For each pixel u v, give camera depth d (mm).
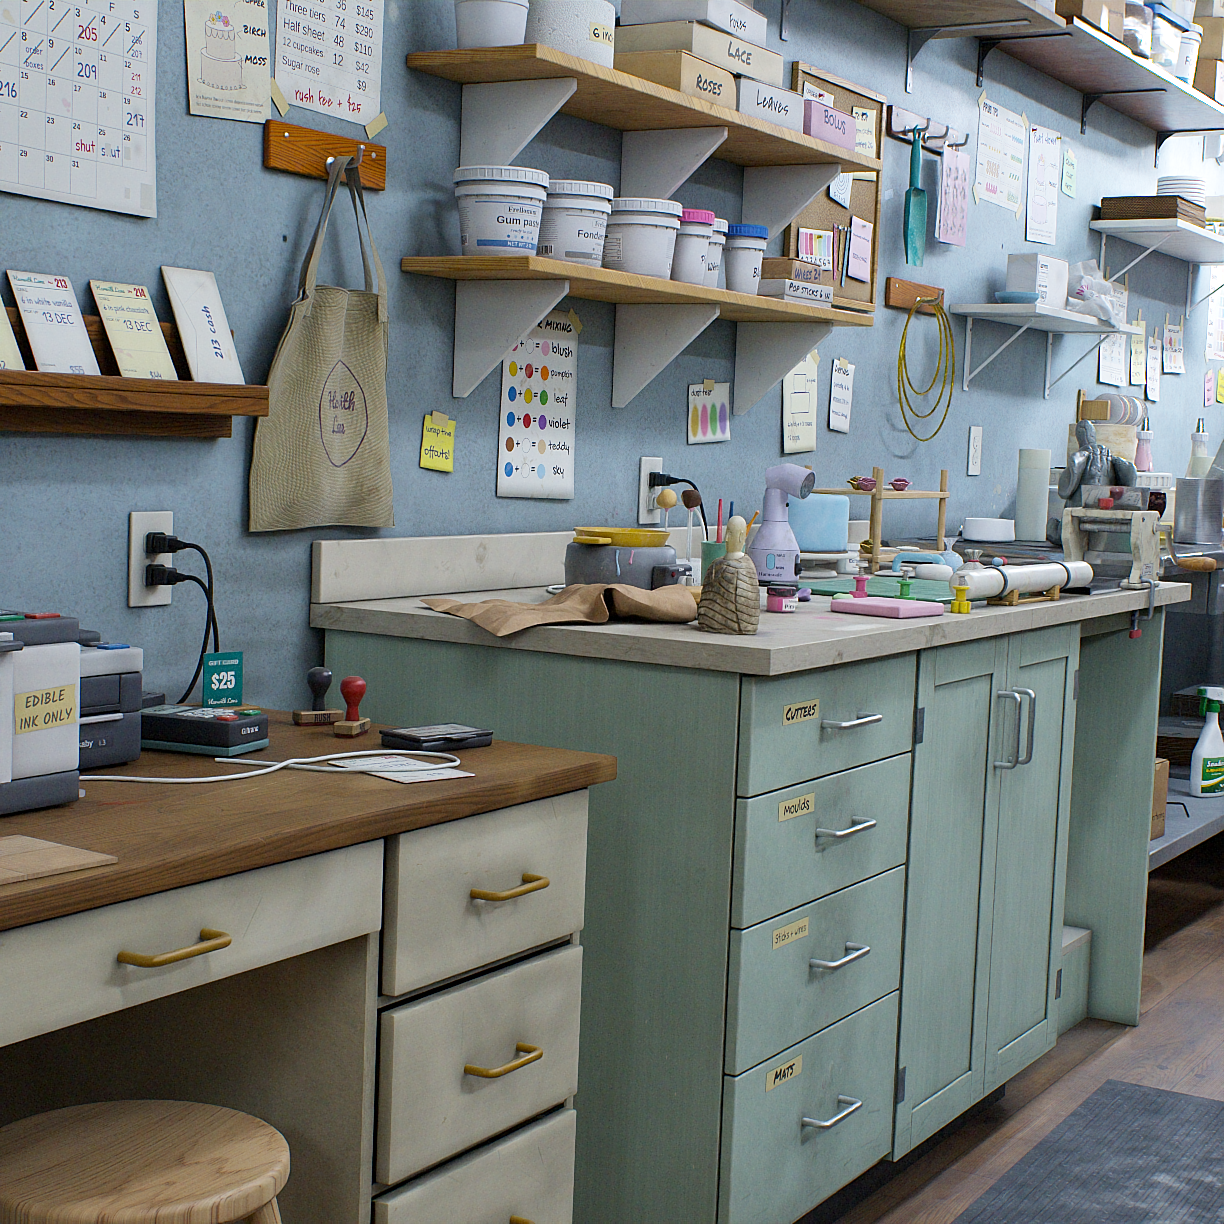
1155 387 5925
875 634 2586
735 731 2371
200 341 2418
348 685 2317
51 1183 1755
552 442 3165
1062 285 4794
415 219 2824
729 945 2399
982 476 4793
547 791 2135
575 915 2228
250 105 2513
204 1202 1726
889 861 2754
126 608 2403
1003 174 4743
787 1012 2510
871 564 4082
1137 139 5596
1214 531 4616
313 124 2623
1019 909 3233
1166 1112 3417
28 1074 2198
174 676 2483
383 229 2765
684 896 2420
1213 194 6297
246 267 2535
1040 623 3131
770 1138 2497
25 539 2261
